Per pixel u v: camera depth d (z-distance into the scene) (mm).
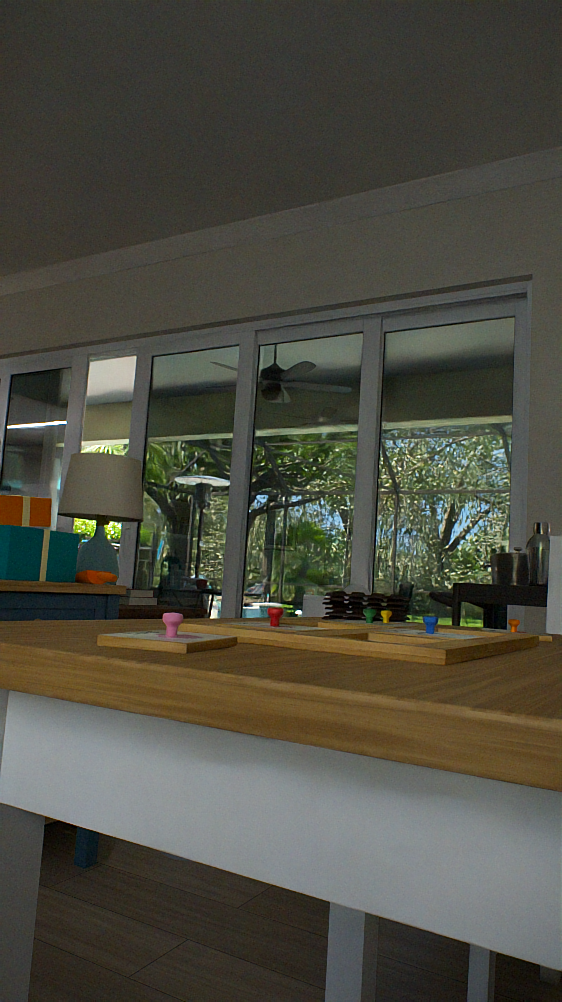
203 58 3180
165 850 465
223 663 438
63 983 1431
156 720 482
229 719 385
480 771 319
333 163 3903
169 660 436
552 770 304
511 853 363
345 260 4275
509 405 7100
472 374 7429
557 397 3575
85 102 3527
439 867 380
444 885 377
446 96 3324
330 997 1144
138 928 1674
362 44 3040
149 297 5011
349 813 408
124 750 491
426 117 3479
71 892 1840
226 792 448
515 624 958
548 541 2086
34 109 3605
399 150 3752
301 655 521
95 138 3813
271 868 427
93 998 1387
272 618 652
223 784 450
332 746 355
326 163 3907
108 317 5182
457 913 372
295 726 365
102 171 4122
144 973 1485
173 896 1854
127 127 3703
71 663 445
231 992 1436
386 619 997
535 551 2088
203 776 458
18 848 562
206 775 457
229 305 4657
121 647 495
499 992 1498
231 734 452
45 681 454
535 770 307
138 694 416
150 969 1502
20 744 540
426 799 388
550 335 3631
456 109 3409
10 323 5708
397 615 1139
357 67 3175
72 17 2992
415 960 1607
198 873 2010
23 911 566
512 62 3088
